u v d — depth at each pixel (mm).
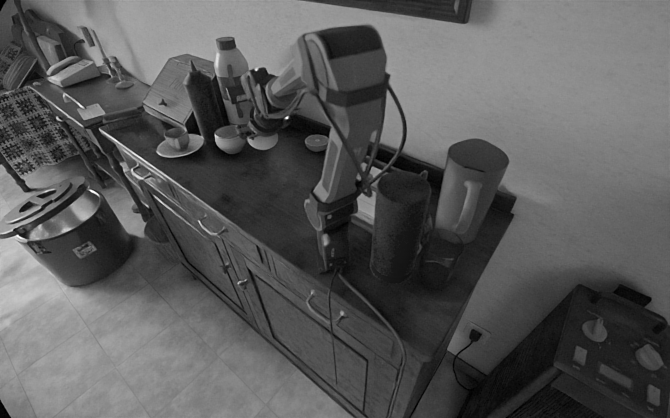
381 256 516
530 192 728
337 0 739
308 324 874
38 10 2337
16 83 2367
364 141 433
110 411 1193
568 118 602
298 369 1236
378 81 385
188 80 908
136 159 1061
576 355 580
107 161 2114
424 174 768
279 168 909
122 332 1434
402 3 655
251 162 932
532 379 654
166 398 1230
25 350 1361
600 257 706
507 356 988
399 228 459
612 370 564
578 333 619
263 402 1222
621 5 475
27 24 1726
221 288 1346
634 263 666
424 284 615
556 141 636
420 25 680
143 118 1153
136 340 1406
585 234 700
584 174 636
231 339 1412
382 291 604
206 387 1262
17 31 2538
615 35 498
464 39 641
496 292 962
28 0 2393
